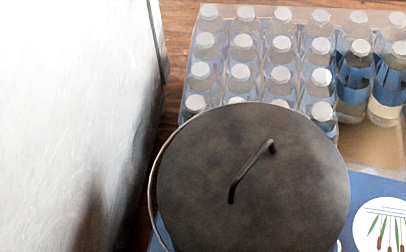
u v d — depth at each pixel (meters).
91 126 0.748
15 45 0.531
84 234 0.755
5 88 0.520
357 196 0.825
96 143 0.772
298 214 0.669
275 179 0.693
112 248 0.883
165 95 1.204
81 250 0.748
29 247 0.595
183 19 1.339
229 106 0.782
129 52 0.889
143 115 1.001
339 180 0.702
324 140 0.739
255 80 1.070
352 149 1.099
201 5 1.364
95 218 0.793
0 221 0.530
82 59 0.698
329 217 0.671
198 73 0.982
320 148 0.728
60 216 0.670
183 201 0.689
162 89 1.127
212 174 0.704
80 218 0.735
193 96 0.952
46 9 0.590
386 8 1.327
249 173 0.697
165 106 1.187
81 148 0.719
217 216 0.672
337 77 1.078
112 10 0.794
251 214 0.669
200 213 0.676
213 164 0.713
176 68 1.248
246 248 0.649
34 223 0.602
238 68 0.984
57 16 0.617
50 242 0.647
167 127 1.154
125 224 0.944
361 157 1.088
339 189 0.694
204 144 0.734
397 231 0.790
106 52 0.783
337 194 0.690
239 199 0.680
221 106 0.804
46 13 0.590
